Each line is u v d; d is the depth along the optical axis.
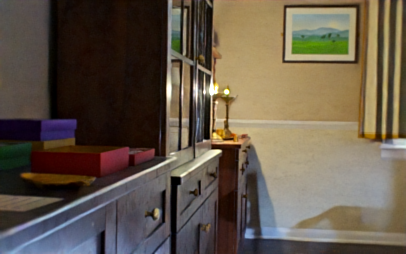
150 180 1.229
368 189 4.368
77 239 0.832
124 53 1.820
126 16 1.814
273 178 4.462
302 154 4.424
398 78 4.137
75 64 1.844
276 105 4.434
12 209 0.701
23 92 1.696
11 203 0.744
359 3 4.316
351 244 4.330
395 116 4.170
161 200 1.459
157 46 1.805
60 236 0.767
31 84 1.749
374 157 4.352
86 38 1.835
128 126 1.829
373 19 4.173
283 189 4.456
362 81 4.258
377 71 4.264
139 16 1.808
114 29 1.821
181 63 2.090
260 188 4.480
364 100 4.267
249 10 4.429
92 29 1.831
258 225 4.495
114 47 1.824
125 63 1.821
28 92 1.730
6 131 1.338
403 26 4.223
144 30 1.808
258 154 4.470
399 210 4.344
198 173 2.269
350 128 4.356
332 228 4.418
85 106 1.845
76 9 1.835
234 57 4.461
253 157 4.476
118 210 1.041
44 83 1.844
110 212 0.991
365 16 4.249
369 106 4.221
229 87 4.477
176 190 1.810
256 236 4.476
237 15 4.443
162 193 1.469
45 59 1.847
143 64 1.813
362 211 4.382
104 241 0.967
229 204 3.343
